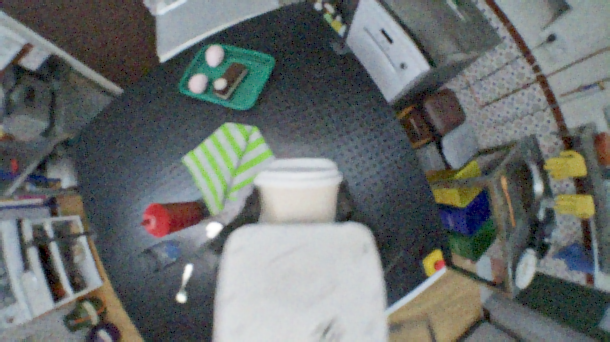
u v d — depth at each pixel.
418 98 1.288
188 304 0.490
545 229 0.577
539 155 0.587
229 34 0.617
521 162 0.619
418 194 0.572
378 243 0.145
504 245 0.574
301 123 0.582
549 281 0.888
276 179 0.177
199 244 0.523
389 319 1.284
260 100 0.586
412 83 0.814
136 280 0.485
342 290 0.092
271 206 0.188
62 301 0.669
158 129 0.561
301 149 0.572
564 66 0.343
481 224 0.982
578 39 0.260
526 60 0.502
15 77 0.341
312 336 0.070
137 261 0.497
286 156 0.568
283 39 0.621
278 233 0.127
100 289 1.152
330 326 0.074
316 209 0.182
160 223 0.339
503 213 0.578
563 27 0.289
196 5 0.706
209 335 0.476
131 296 0.472
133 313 0.461
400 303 0.524
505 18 0.491
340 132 0.584
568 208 0.386
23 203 0.788
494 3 0.496
